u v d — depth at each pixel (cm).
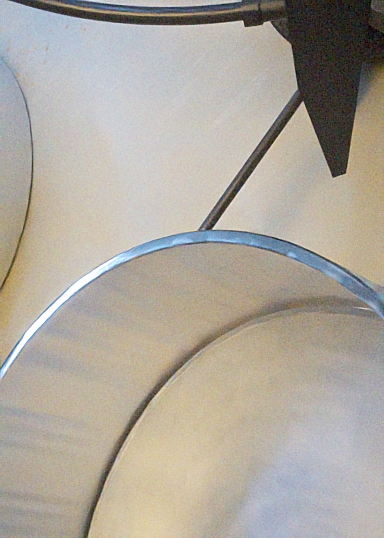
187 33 36.8
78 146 39.1
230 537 20.1
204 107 35.8
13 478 20.4
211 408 20.9
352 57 9.9
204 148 35.4
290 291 19.5
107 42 39.2
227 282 19.0
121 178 37.5
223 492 20.4
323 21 9.5
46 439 20.6
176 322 20.3
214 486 20.6
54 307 18.5
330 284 18.0
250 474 20.1
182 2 37.2
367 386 19.0
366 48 30.7
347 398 19.2
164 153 36.5
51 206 39.4
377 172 31.3
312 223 32.3
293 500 19.5
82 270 37.8
